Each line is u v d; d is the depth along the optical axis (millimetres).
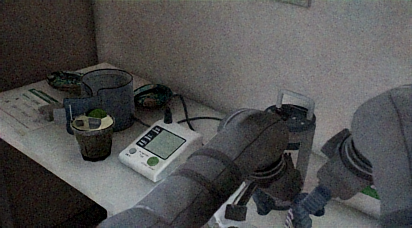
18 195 1618
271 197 945
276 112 877
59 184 1724
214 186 577
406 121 456
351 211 971
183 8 1255
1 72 1391
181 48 1319
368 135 482
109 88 1132
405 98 454
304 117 885
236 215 713
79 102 1113
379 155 463
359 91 1012
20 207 1646
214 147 625
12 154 1532
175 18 1289
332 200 998
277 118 681
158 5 1313
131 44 1458
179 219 534
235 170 608
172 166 1037
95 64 1611
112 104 1157
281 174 744
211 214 579
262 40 1126
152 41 1388
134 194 992
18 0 1339
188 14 1251
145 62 1448
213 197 573
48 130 1199
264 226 922
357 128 489
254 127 664
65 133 1189
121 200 974
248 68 1187
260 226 922
